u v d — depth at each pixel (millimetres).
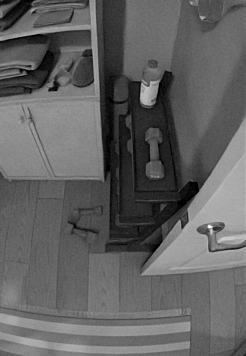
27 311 1167
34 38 911
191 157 918
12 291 1224
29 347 1052
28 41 888
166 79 938
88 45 1091
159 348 1066
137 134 834
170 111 1258
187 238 562
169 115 1287
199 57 738
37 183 1577
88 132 1122
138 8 910
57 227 1430
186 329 1115
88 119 1042
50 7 715
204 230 470
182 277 1278
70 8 730
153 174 713
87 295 1234
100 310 1192
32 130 1088
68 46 1091
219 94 615
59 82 951
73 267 1313
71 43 1075
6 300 1193
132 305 1206
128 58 1194
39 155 1275
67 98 943
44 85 980
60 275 1288
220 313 1152
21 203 1505
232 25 453
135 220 916
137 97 930
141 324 1144
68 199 1521
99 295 1235
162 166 721
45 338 1090
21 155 1285
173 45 1076
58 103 941
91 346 1078
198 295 1219
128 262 1330
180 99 1043
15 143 1186
